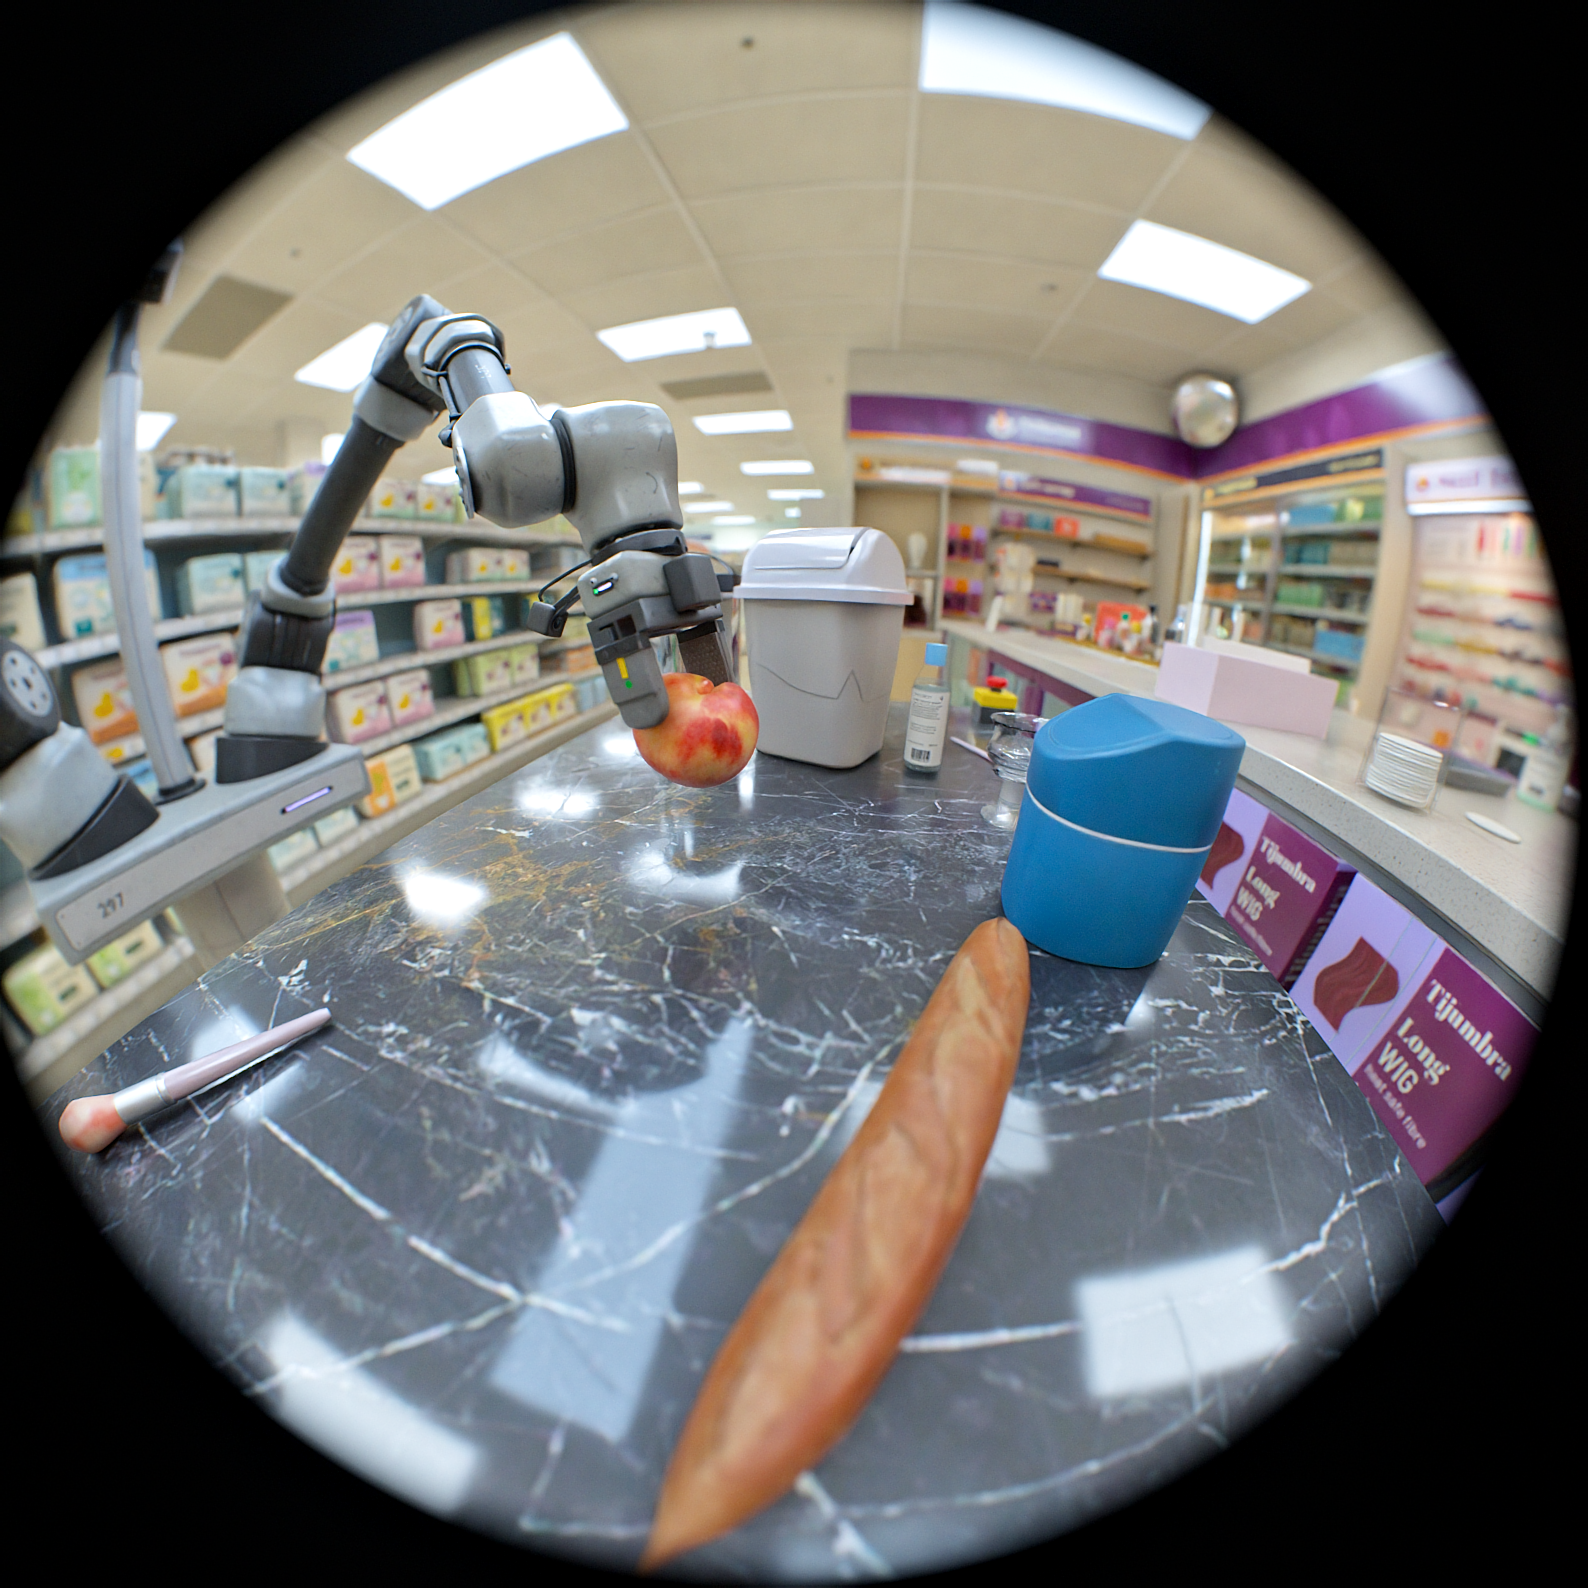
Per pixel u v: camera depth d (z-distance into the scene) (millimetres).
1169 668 500
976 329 2618
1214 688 414
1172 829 218
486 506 252
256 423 2508
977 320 2491
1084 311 2047
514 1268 112
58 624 495
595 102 782
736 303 2546
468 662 2336
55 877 188
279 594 438
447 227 1309
